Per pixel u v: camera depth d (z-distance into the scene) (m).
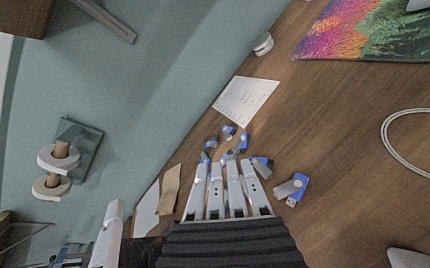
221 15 0.344
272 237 0.060
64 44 0.248
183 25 0.325
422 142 0.101
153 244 0.230
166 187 0.458
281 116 0.243
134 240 0.215
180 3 0.295
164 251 0.059
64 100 0.305
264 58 0.360
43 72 0.256
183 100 0.446
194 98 0.458
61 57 0.258
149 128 0.452
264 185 0.211
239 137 0.302
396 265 0.077
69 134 0.300
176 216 0.349
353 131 0.151
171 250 0.059
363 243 0.106
